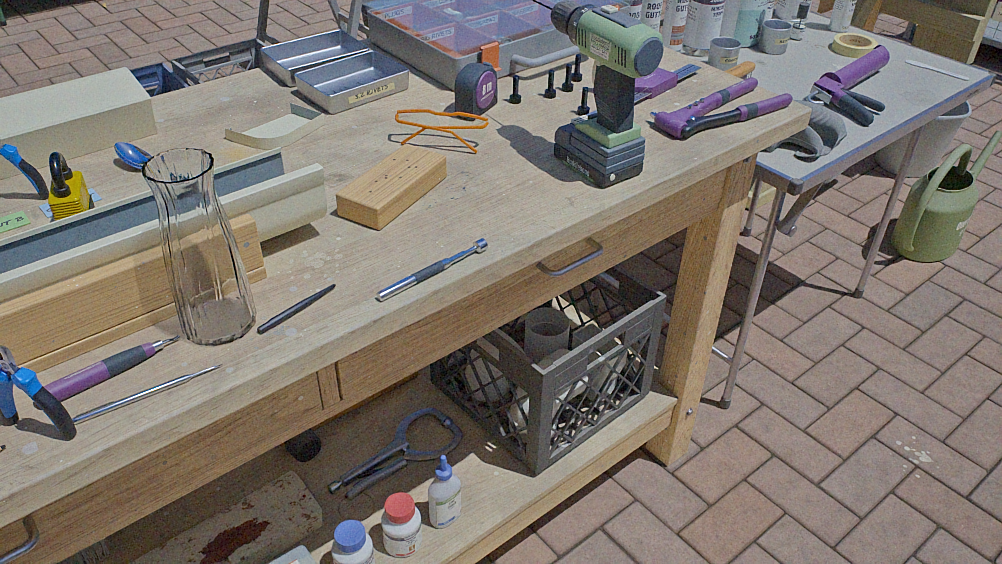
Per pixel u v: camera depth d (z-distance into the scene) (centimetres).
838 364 217.3
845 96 175.1
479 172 119.3
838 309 235.0
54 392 81.6
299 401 100.9
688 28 196.4
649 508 180.4
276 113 132.3
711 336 169.1
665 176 119.5
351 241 105.2
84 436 79.2
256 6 411.1
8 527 82.7
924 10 261.6
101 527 91.0
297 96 137.2
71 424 78.1
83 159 119.8
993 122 328.7
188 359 87.8
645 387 172.5
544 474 159.6
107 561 142.9
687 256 157.5
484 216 110.4
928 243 249.1
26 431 79.6
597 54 107.9
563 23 112.9
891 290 242.5
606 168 114.1
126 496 90.6
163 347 89.2
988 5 250.0
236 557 136.4
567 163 120.6
